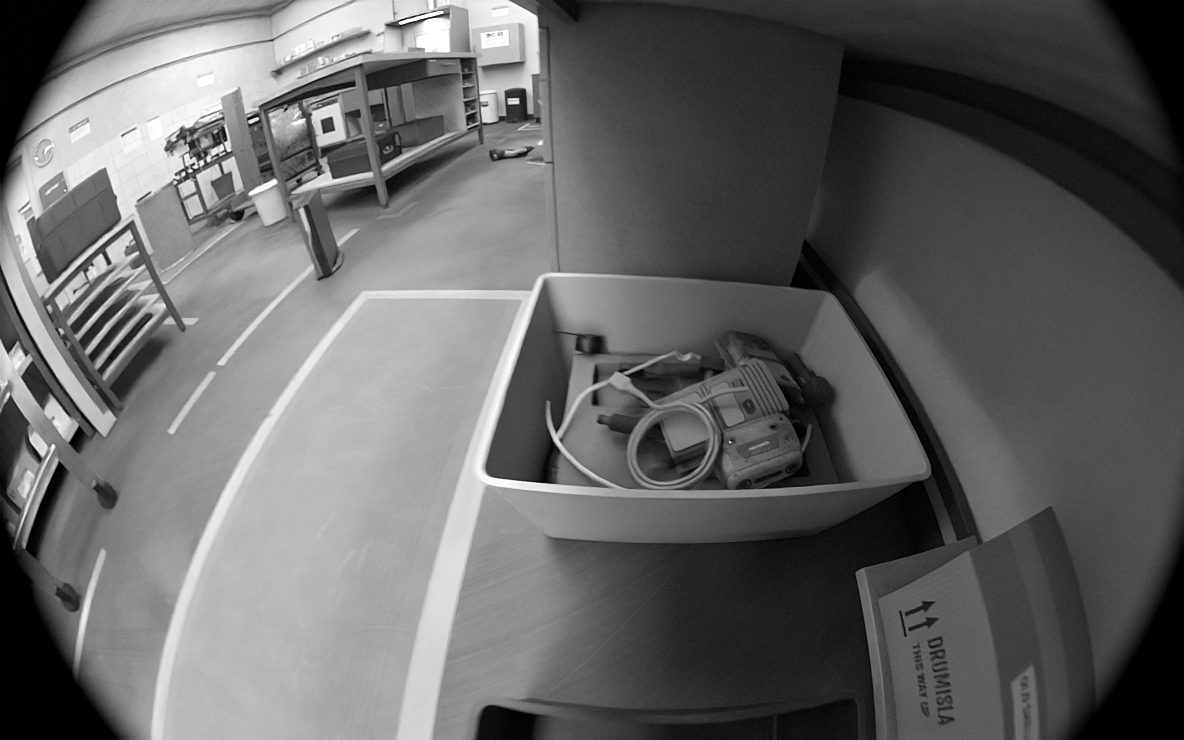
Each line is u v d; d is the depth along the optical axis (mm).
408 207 1736
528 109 4216
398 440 681
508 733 281
